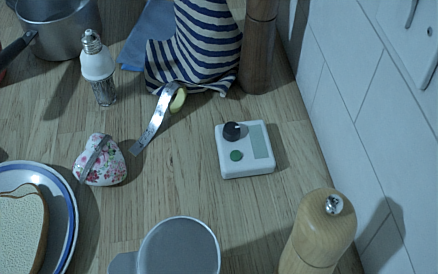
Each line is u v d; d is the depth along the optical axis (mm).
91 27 620
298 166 507
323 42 478
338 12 427
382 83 350
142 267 312
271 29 505
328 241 271
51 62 623
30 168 479
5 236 407
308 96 551
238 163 483
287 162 510
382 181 367
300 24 555
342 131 448
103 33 668
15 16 702
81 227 452
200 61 535
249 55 534
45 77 602
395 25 303
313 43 512
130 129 541
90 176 457
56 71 610
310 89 540
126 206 469
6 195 434
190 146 524
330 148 489
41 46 598
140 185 487
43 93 581
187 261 315
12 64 621
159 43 634
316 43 502
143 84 594
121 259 317
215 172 500
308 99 552
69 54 616
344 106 436
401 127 326
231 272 423
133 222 457
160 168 502
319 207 283
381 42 344
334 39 445
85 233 448
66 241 426
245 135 509
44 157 511
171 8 705
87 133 536
